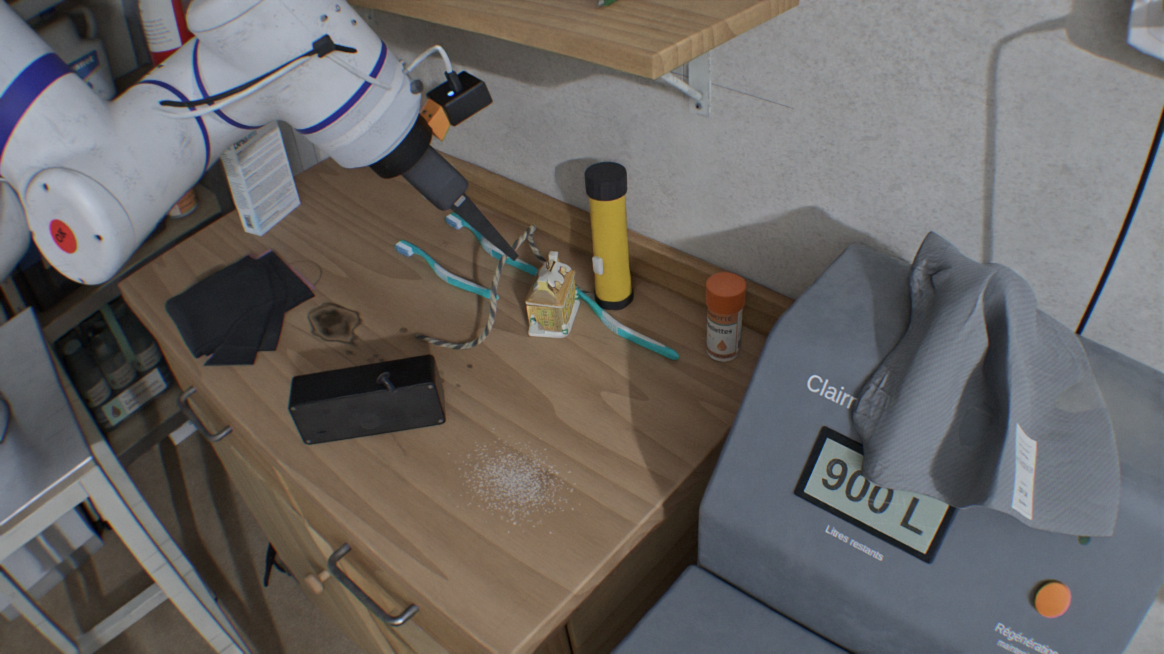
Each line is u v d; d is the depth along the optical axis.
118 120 0.481
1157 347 0.575
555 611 0.606
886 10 0.589
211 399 0.824
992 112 0.578
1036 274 0.624
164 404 1.813
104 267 0.468
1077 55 0.506
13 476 0.730
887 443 0.475
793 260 0.794
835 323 0.543
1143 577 0.405
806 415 0.529
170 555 1.344
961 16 0.552
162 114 0.499
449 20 0.610
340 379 0.729
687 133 0.793
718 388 0.791
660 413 0.768
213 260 0.990
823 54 0.648
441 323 0.878
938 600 0.476
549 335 0.851
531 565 0.639
